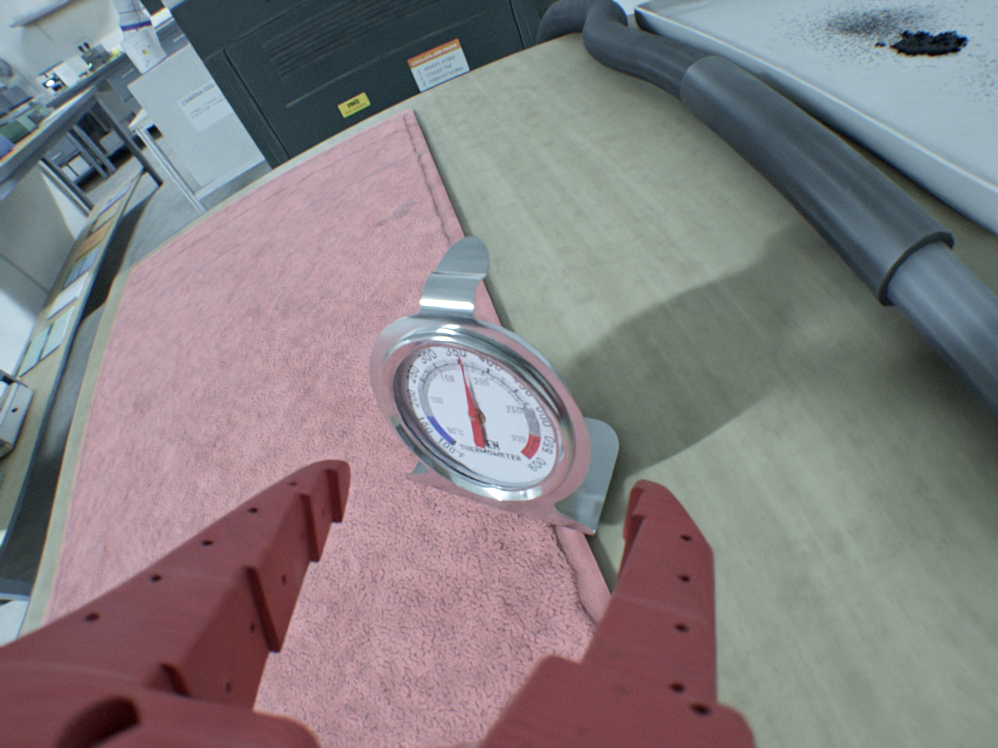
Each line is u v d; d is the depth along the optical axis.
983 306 0.109
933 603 0.100
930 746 0.086
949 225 0.157
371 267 0.233
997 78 0.187
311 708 0.129
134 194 3.442
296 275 0.249
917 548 0.108
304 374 0.207
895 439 0.125
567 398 0.109
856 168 0.143
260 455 0.189
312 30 0.807
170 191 3.057
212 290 0.272
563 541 0.139
